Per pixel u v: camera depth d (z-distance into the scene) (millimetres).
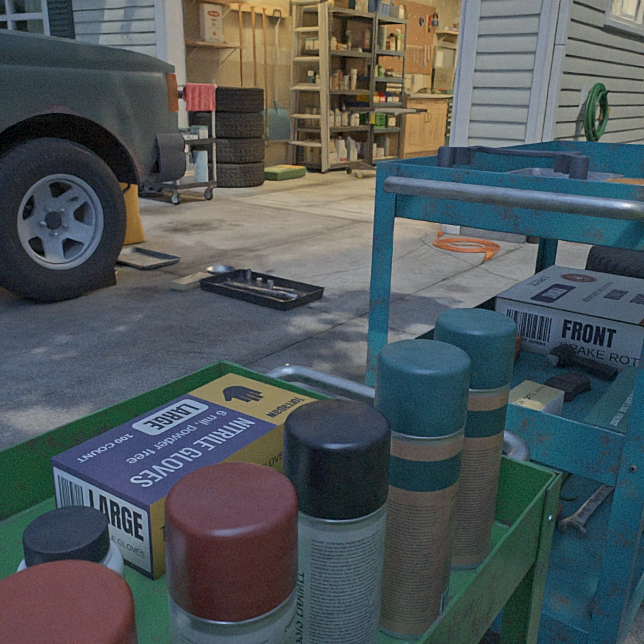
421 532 475
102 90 2909
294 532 322
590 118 4671
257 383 760
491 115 4340
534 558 592
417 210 941
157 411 688
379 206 973
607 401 996
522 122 4245
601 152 1487
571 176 904
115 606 260
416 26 9759
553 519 594
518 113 4236
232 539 297
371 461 380
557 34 4059
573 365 1255
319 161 8156
